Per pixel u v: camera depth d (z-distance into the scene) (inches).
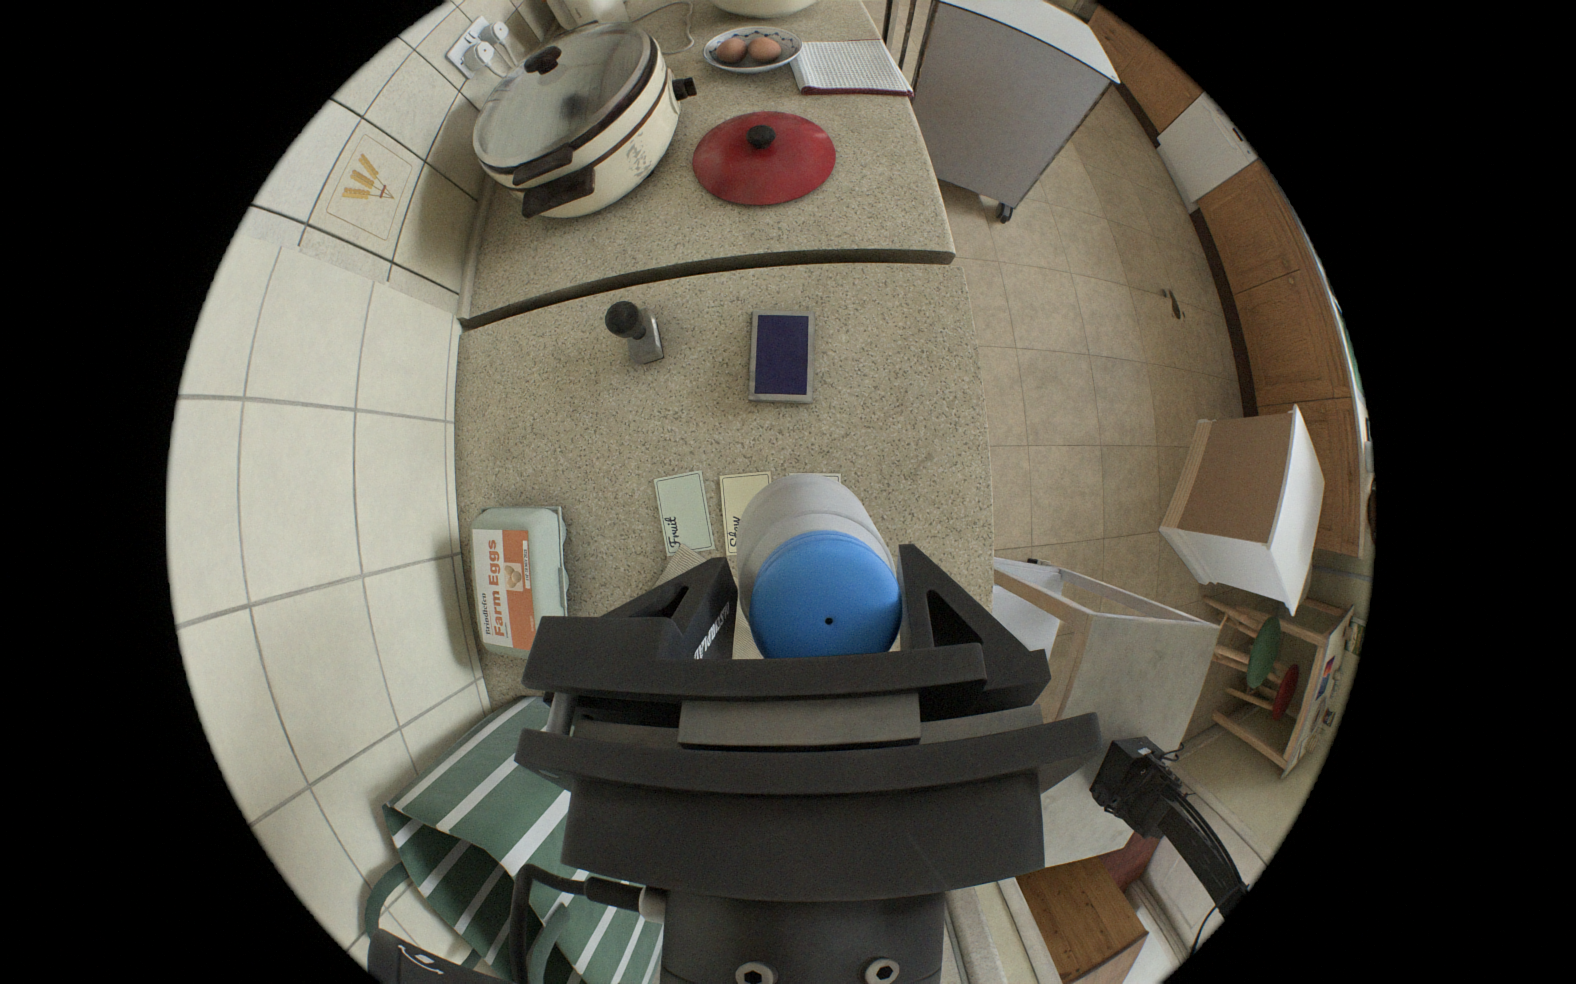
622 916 12.32
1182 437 49.35
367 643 12.10
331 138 5.01
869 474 17.83
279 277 6.15
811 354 17.19
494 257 18.17
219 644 4.36
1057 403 50.87
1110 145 45.41
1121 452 50.53
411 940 7.12
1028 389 51.06
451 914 9.44
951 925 17.40
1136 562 51.31
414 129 10.08
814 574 4.45
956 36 20.51
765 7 13.97
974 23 17.68
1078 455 51.11
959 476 17.60
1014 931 30.74
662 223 17.60
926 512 17.78
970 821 2.24
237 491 6.01
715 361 17.90
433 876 9.87
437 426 17.45
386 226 11.28
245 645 5.72
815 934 1.98
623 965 10.70
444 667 16.70
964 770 2.37
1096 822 20.93
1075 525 51.74
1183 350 48.16
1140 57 23.22
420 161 11.69
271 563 7.62
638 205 17.59
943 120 34.49
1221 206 32.57
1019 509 52.18
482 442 18.79
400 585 14.60
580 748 2.83
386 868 8.56
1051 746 2.31
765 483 18.04
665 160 17.34
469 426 18.79
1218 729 48.87
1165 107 29.90
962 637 4.33
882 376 17.53
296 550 8.94
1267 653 32.27
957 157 40.37
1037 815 2.17
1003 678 3.66
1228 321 45.39
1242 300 38.07
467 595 19.37
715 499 18.26
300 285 7.46
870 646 4.53
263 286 5.43
